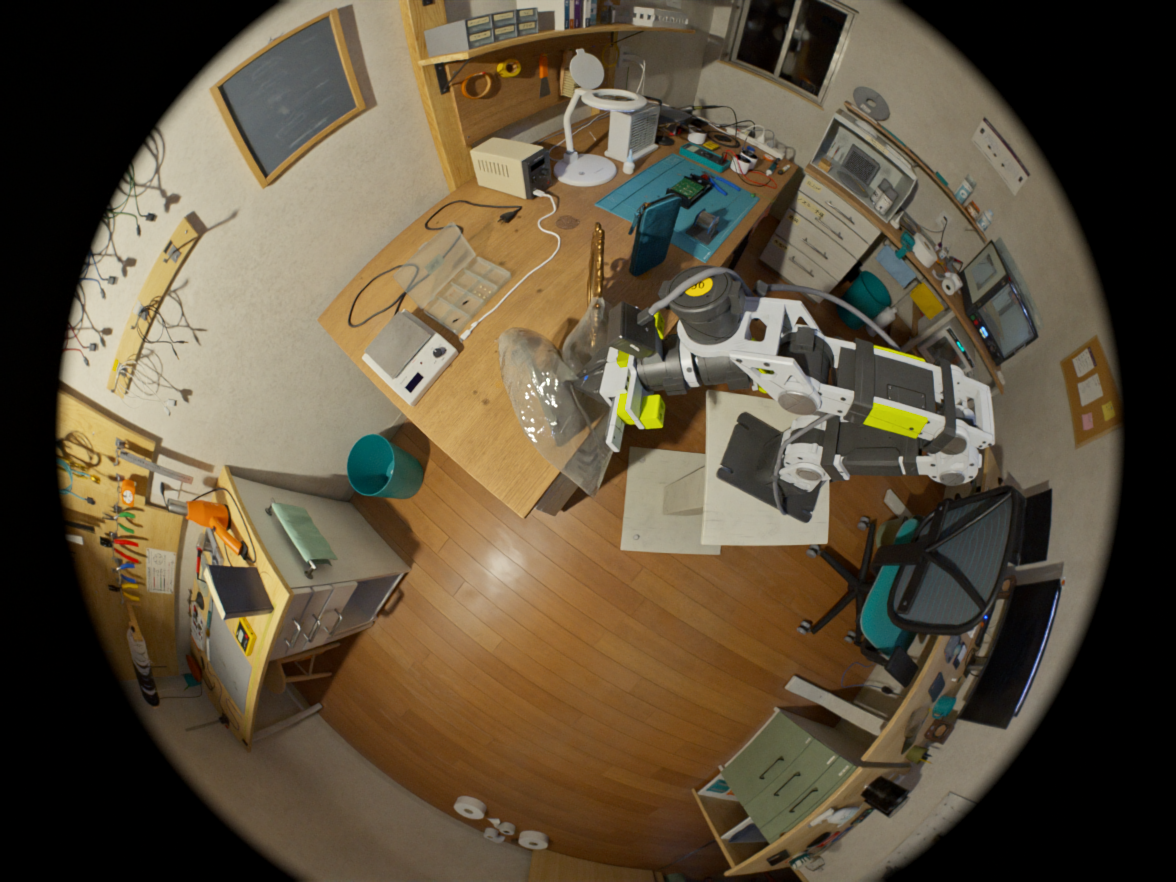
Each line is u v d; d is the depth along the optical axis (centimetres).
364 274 67.6
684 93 115.5
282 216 39.3
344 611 98.3
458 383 60.6
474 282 66.3
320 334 72.2
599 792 94.3
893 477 133.0
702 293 27.5
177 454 35.5
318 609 64.6
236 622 43.7
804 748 68.5
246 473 65.4
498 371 61.3
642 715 107.3
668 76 95.4
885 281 146.1
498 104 58.8
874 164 78.2
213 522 43.2
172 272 16.5
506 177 67.8
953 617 37.6
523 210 72.2
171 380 28.4
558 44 48.2
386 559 110.1
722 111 125.2
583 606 119.3
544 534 125.7
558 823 86.0
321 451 96.6
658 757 100.7
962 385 19.4
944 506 62.4
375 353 56.6
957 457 20.3
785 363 26.2
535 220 71.2
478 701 107.1
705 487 57.8
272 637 45.1
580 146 81.1
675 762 99.6
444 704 105.5
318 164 37.8
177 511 30.7
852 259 112.3
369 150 46.5
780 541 55.0
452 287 66.0
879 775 31.6
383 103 37.6
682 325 31.4
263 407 64.1
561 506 115.8
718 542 55.0
